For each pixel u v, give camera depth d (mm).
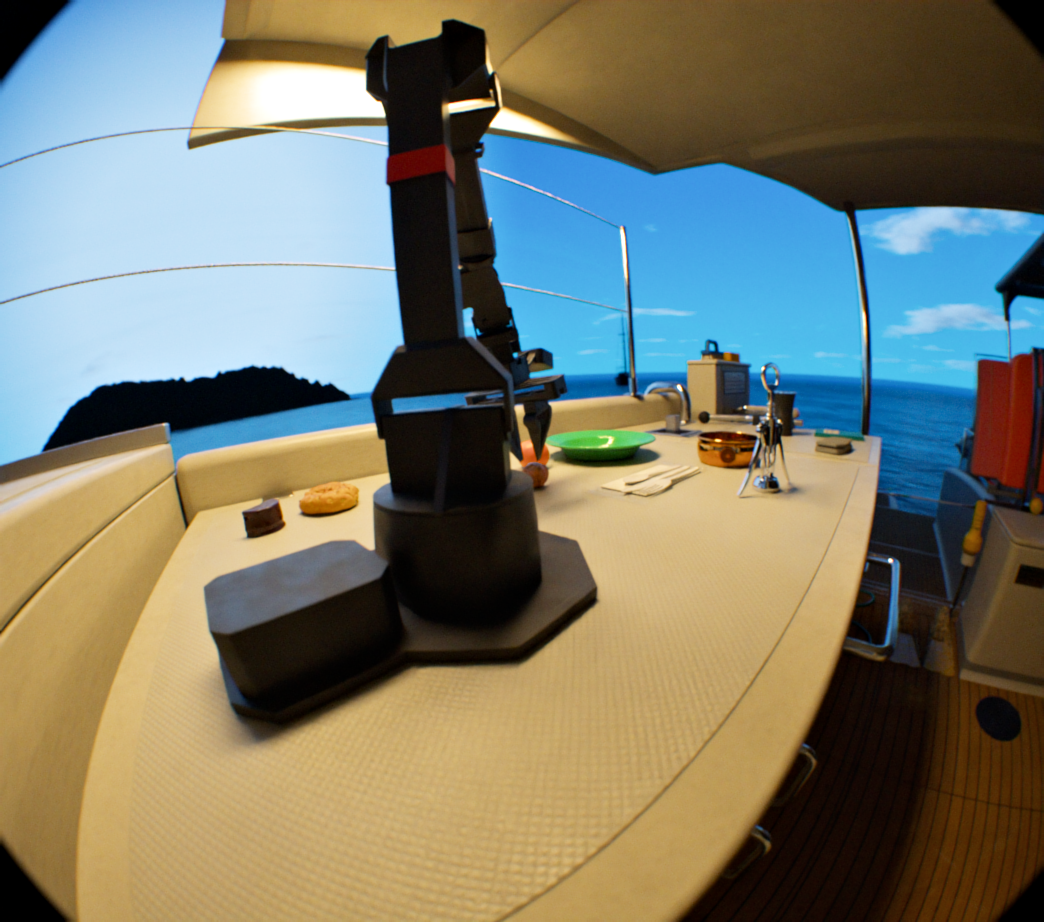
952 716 572
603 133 1022
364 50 509
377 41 147
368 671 178
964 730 487
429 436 259
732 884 432
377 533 249
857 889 255
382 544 246
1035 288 893
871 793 509
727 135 928
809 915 257
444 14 444
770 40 422
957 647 839
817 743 772
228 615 147
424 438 260
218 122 384
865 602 1390
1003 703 444
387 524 236
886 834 357
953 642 878
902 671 892
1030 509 658
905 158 654
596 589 262
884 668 952
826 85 507
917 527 3330
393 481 268
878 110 498
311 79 469
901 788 463
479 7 436
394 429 260
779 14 321
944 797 333
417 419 257
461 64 172
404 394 250
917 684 795
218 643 133
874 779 547
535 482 548
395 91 167
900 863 246
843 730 776
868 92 447
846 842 406
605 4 427
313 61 450
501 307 453
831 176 997
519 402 507
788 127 781
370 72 171
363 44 488
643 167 1209
